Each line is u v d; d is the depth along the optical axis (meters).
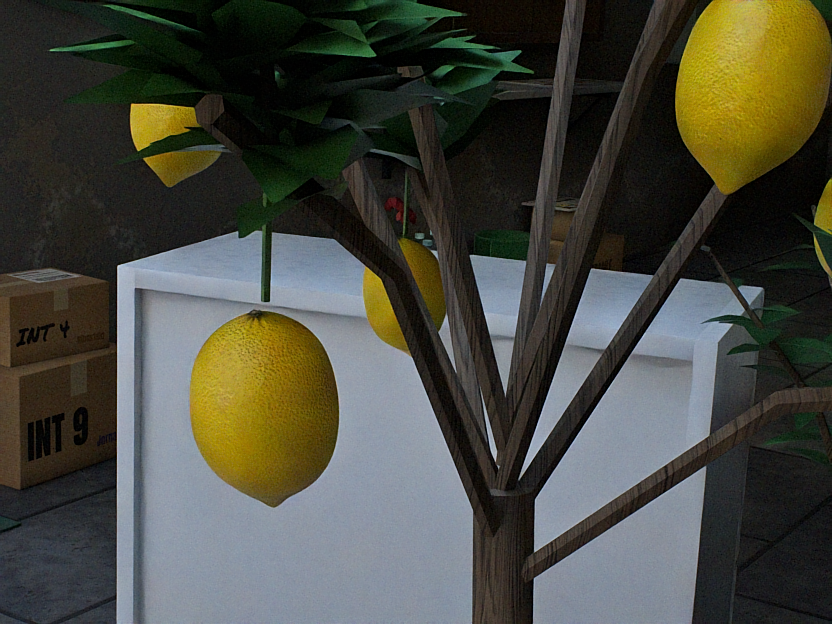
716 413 1.661
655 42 0.637
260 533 1.886
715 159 0.569
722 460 1.753
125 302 1.874
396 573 1.825
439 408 0.718
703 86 0.560
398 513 1.809
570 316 0.730
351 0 0.515
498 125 5.419
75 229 3.743
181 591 1.947
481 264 1.993
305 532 1.861
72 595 2.716
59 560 2.873
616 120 0.667
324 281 1.831
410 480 1.794
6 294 3.244
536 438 1.725
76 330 3.382
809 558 3.068
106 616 2.636
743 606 2.813
